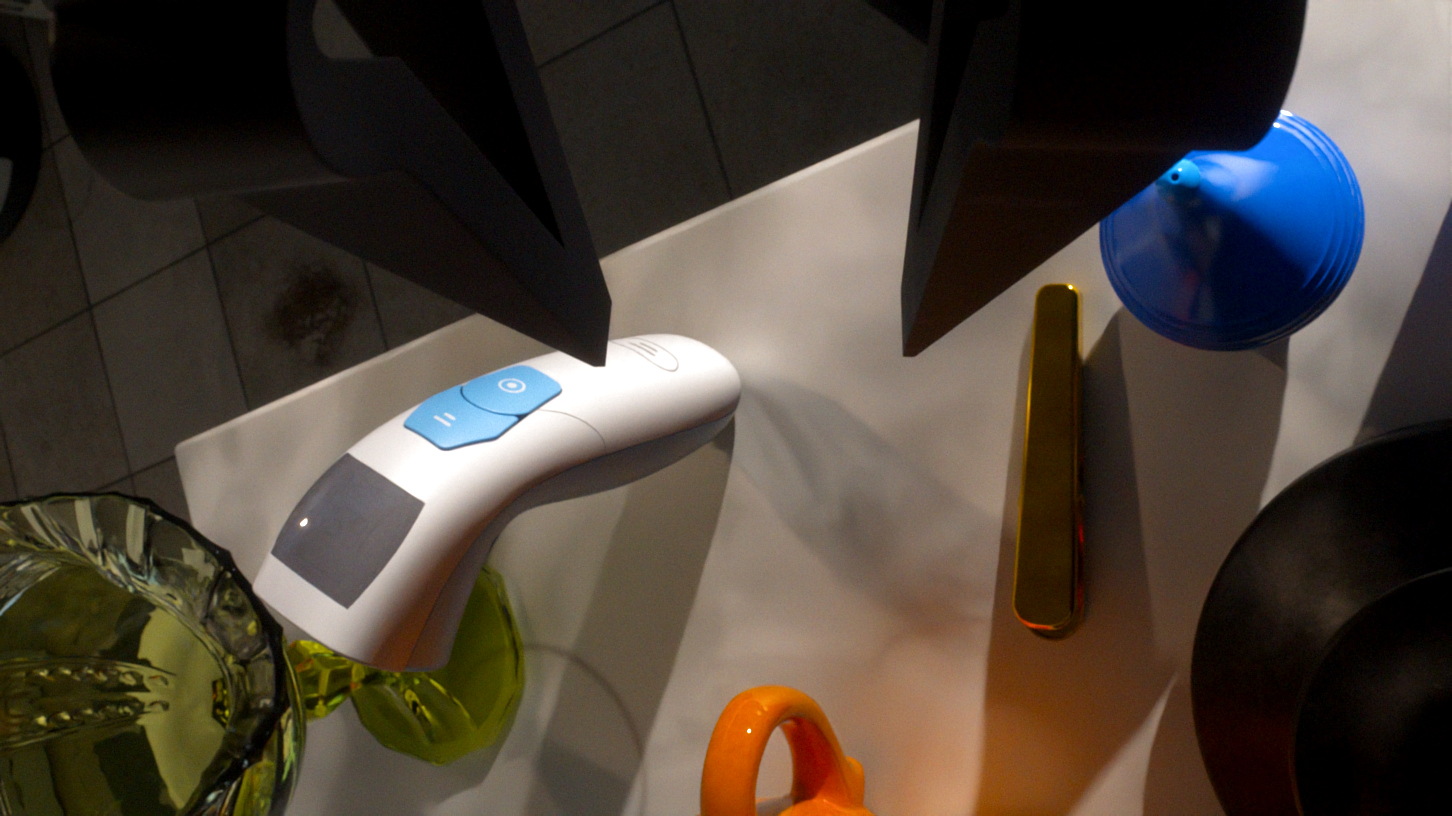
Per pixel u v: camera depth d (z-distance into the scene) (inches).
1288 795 11.17
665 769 15.33
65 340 71.89
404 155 4.43
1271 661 11.20
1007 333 13.27
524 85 5.62
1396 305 11.63
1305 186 10.10
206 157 3.91
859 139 49.84
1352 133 11.75
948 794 13.72
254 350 65.17
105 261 70.15
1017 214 4.74
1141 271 10.70
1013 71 3.57
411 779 17.15
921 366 13.71
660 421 12.78
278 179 4.02
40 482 73.27
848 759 13.58
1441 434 10.89
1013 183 4.50
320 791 17.92
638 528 15.40
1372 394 11.74
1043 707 13.22
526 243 5.52
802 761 12.94
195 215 66.83
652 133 54.09
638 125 54.39
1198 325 10.76
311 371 63.42
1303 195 10.07
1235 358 12.27
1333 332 11.87
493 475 10.93
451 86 5.48
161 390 68.41
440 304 59.58
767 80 51.56
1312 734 9.66
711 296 14.85
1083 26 3.46
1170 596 12.61
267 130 3.82
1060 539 12.62
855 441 14.08
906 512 13.84
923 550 13.76
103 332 70.40
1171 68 3.48
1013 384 13.26
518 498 11.28
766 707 11.42
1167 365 12.55
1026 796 13.33
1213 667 11.72
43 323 72.73
